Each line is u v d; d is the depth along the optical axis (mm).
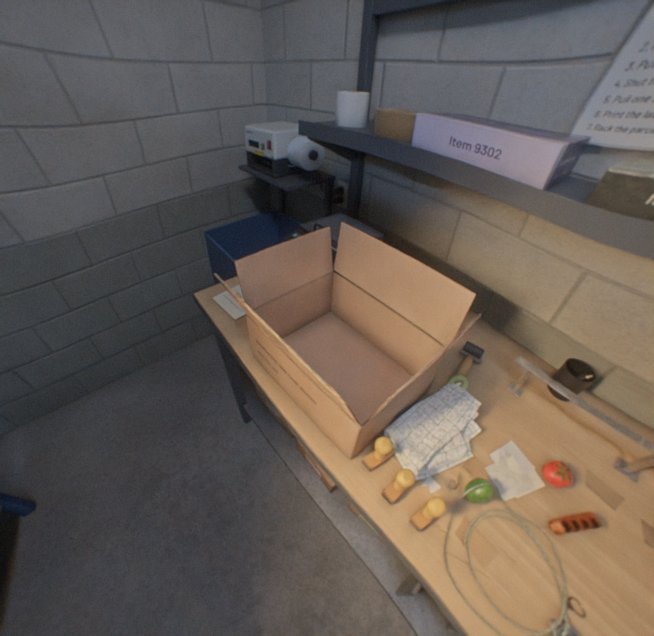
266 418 1472
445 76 747
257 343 774
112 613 1008
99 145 1103
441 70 747
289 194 1652
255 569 1124
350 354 868
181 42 1078
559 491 580
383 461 636
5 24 842
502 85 656
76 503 1261
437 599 461
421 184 985
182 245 1633
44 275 1227
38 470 1359
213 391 1796
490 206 825
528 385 796
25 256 1143
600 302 683
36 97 932
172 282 1719
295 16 1048
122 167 1206
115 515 1236
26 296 1222
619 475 607
